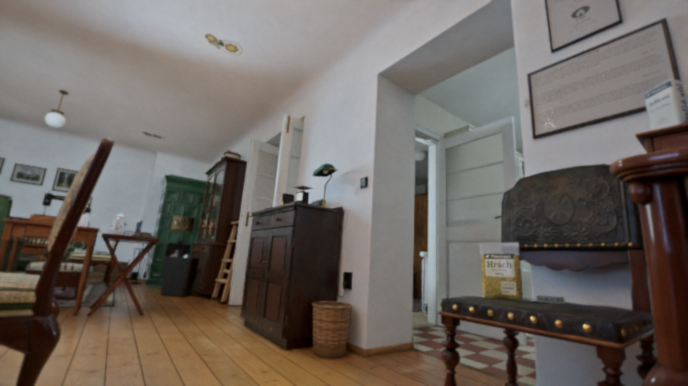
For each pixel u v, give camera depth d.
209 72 3.211
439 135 3.491
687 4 0.980
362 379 1.515
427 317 3.553
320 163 2.781
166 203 5.277
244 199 3.752
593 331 0.638
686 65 0.961
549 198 1.129
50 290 0.777
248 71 3.158
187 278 3.905
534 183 1.190
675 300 0.413
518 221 1.200
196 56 2.955
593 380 1.013
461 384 1.519
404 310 2.165
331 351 1.826
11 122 4.741
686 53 0.965
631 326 0.656
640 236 0.901
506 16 1.713
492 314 0.814
